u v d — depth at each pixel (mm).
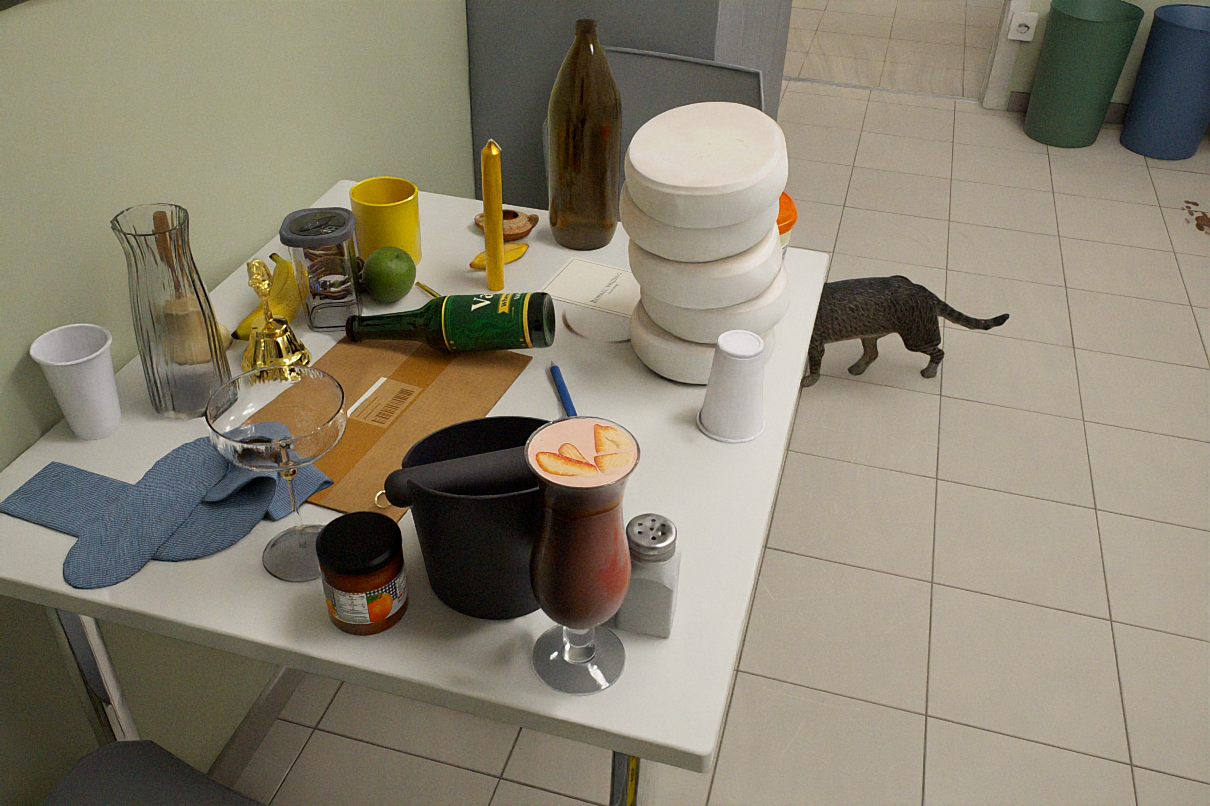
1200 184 3355
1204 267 2917
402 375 1138
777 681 1741
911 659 1786
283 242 1138
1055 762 1632
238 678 1539
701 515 977
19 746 1118
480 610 860
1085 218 3143
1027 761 1632
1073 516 2085
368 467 1014
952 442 2265
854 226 3068
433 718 1666
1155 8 3526
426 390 1117
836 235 3020
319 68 1446
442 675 823
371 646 844
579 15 1837
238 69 1269
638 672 830
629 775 896
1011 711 1706
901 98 3904
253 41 1288
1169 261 2941
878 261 2901
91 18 1026
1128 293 2793
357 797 1553
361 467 1014
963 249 2969
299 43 1387
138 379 1126
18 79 955
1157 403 2398
